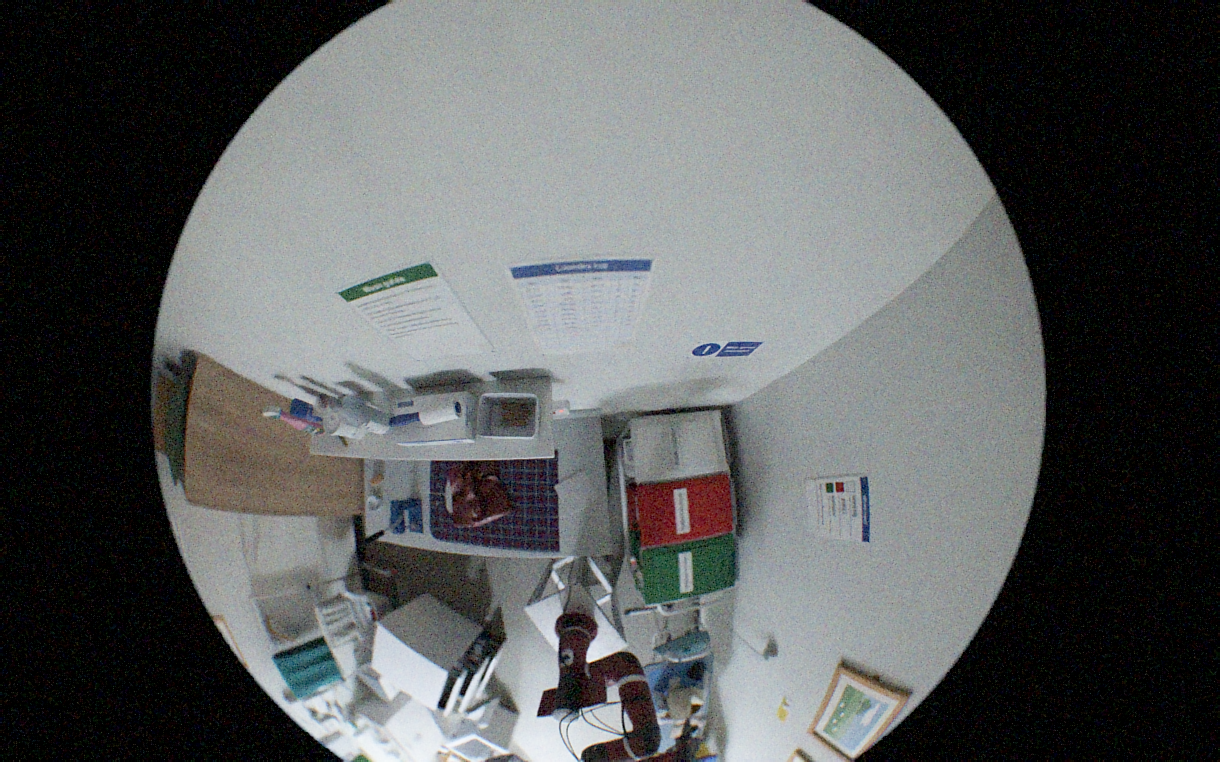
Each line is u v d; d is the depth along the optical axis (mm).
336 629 730
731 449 1314
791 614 658
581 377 762
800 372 775
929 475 269
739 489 1220
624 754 246
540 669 1445
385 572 1524
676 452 1153
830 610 474
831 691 246
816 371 695
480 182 201
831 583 517
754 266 346
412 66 57
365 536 1710
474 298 384
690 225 280
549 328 495
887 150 86
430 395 640
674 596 960
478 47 64
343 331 380
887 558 336
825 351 645
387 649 870
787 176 187
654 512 1075
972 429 156
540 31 61
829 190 185
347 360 488
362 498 1043
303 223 147
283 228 131
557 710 407
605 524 1055
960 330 178
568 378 761
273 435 534
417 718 777
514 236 282
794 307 448
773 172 188
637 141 176
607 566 1768
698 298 432
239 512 267
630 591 1706
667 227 285
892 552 326
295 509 577
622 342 573
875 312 429
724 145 170
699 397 1081
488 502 1054
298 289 236
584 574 1221
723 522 1058
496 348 551
